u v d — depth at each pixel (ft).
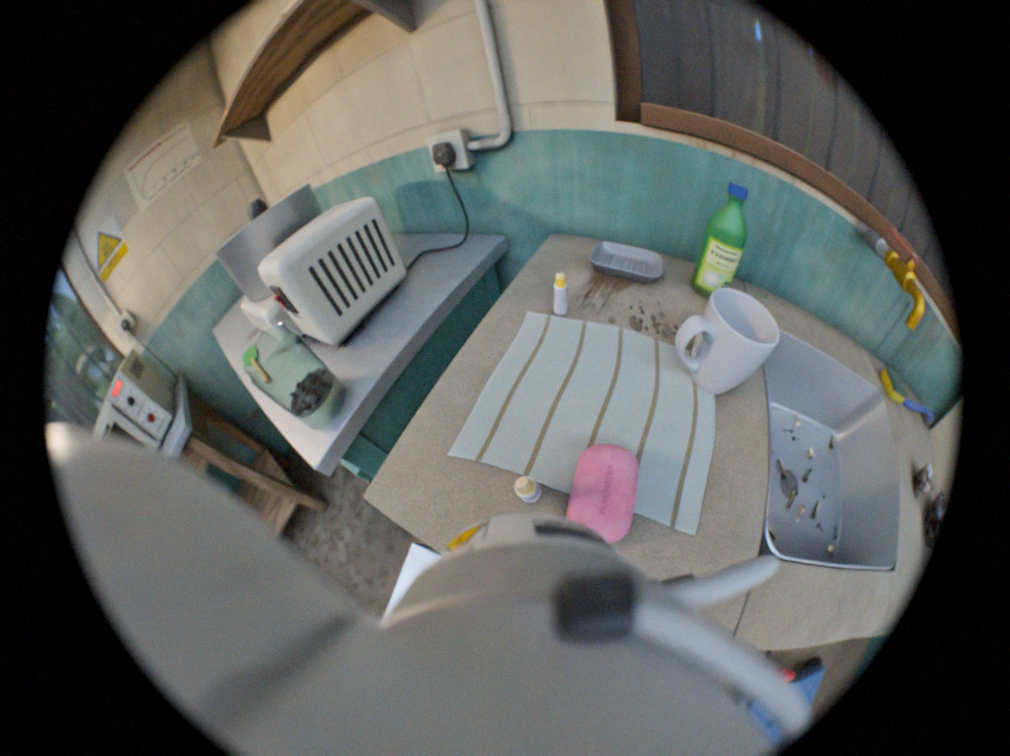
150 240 1.008
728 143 0.651
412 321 1.432
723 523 0.595
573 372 0.998
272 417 1.216
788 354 0.992
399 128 1.338
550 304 1.237
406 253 1.990
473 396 1.008
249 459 3.562
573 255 1.470
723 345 0.642
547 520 0.308
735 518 0.590
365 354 1.348
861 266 0.482
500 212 1.733
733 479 0.660
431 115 1.203
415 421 0.984
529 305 1.253
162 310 1.594
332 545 3.294
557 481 0.781
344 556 3.188
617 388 0.930
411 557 1.150
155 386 1.406
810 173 0.429
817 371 0.898
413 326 1.405
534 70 0.785
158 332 1.608
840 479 0.807
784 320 0.977
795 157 0.436
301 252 0.944
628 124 0.882
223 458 1.961
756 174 0.688
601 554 0.166
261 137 1.391
